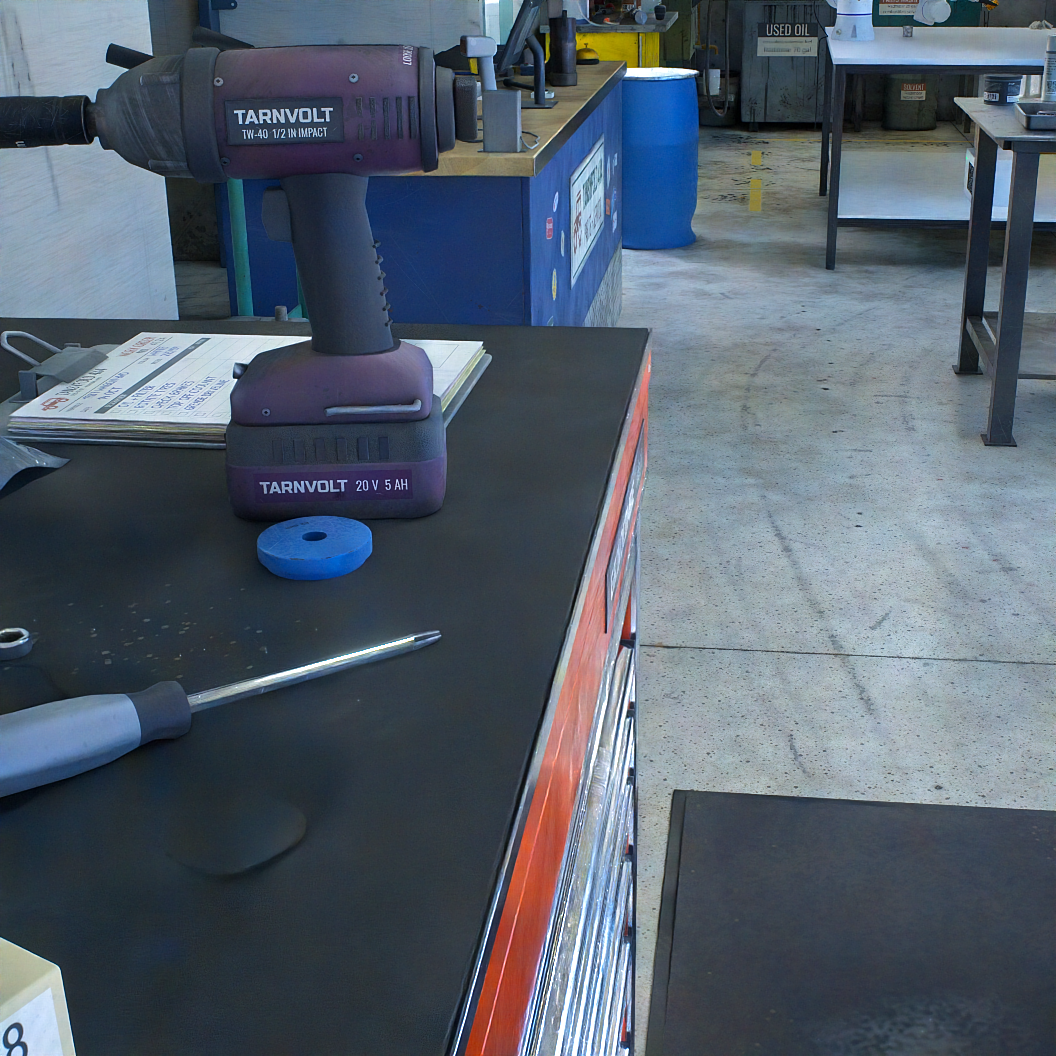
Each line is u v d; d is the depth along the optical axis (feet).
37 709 1.996
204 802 1.958
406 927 1.707
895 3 32.717
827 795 8.404
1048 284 19.782
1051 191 22.013
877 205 21.099
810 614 10.580
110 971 1.641
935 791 8.416
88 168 8.504
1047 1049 6.442
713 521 12.232
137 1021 1.564
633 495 3.642
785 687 9.590
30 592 2.587
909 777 8.560
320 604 2.521
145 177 9.315
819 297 19.278
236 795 1.973
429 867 1.815
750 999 6.801
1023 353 14.245
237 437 2.799
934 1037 6.535
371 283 2.781
